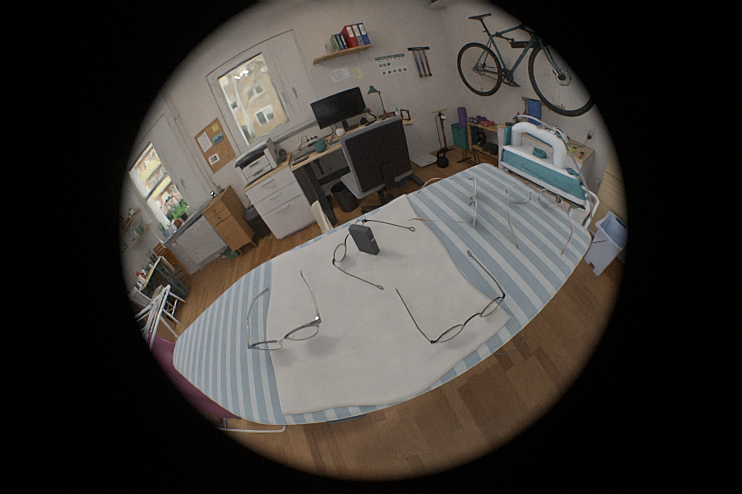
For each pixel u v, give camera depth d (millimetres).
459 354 181
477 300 224
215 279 1952
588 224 231
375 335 234
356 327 250
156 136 1091
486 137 2274
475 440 418
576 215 277
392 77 1858
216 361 230
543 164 315
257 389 189
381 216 409
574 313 642
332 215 2057
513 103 1484
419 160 2466
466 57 1617
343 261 349
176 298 1774
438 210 374
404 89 1992
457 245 302
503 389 576
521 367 617
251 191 1621
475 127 2341
